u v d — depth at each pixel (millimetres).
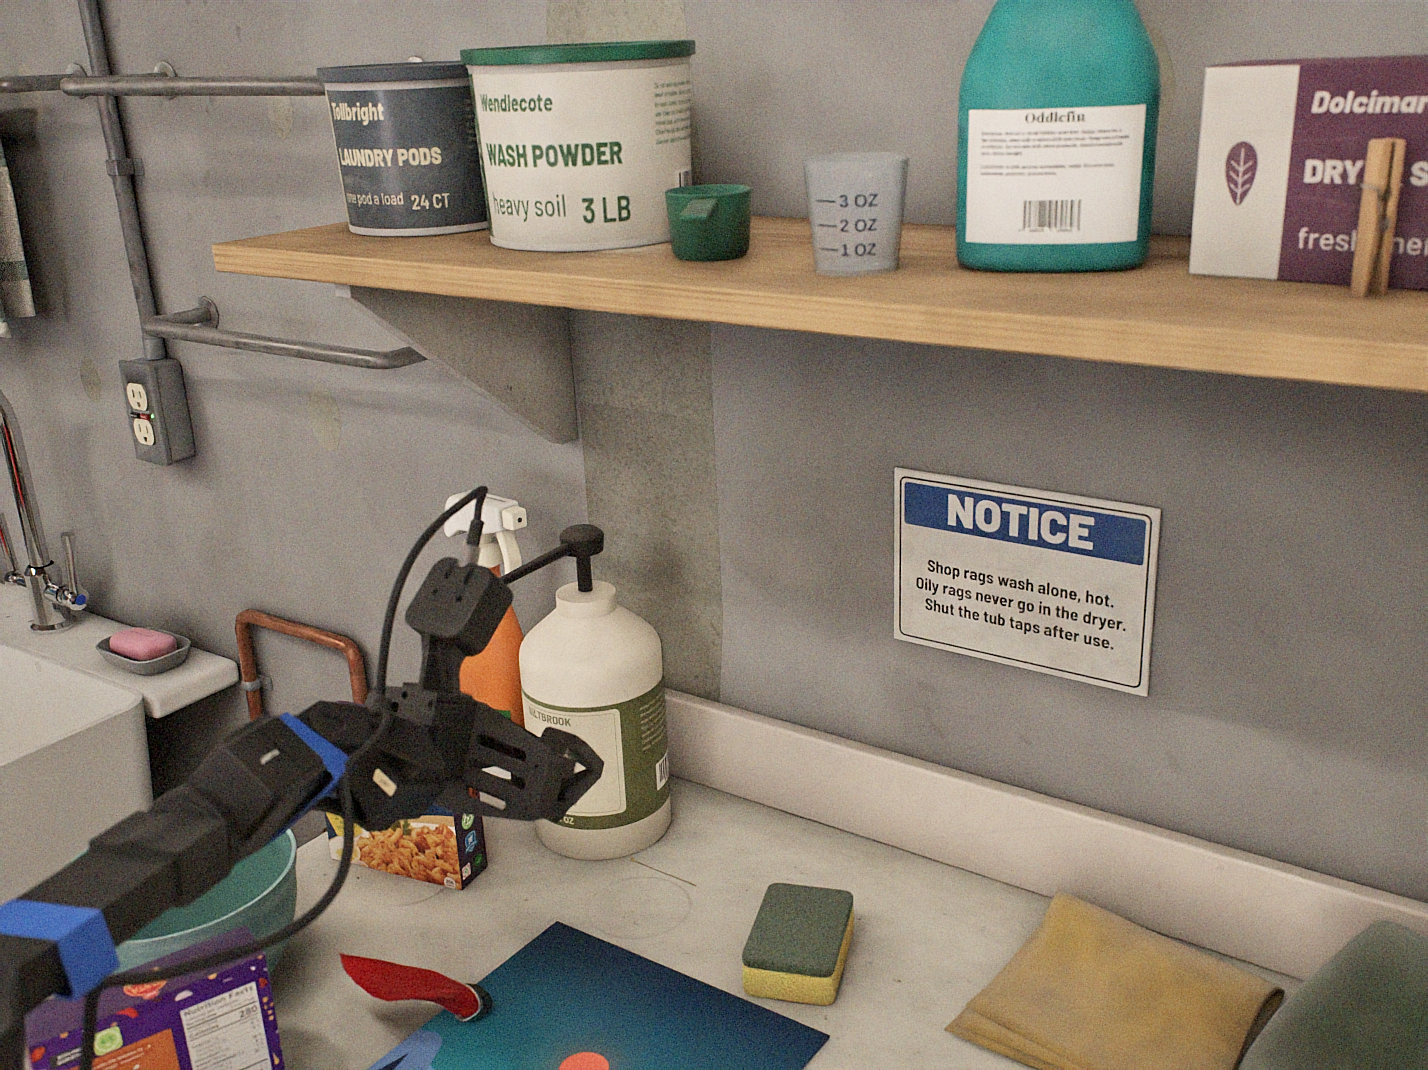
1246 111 715
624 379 1183
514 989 1001
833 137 1002
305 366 1420
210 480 1578
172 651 1639
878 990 988
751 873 1128
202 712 1742
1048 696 1043
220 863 634
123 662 1618
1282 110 705
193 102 1392
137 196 1491
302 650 1578
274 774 648
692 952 1036
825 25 980
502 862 1158
